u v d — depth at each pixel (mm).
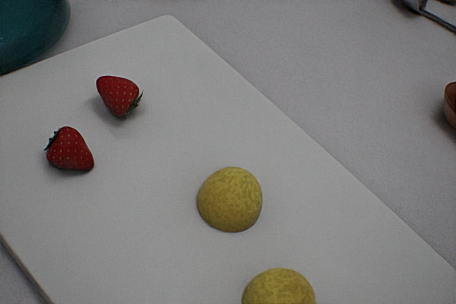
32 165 473
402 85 704
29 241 427
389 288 482
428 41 793
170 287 433
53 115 514
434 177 609
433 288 494
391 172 597
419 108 683
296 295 414
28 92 524
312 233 501
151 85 571
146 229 462
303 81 657
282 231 495
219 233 477
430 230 557
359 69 702
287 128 580
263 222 496
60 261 424
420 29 809
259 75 644
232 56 654
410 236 527
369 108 657
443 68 758
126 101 511
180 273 444
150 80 575
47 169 475
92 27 627
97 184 478
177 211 481
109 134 517
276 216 504
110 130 520
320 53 702
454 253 545
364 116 645
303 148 567
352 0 809
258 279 433
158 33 627
